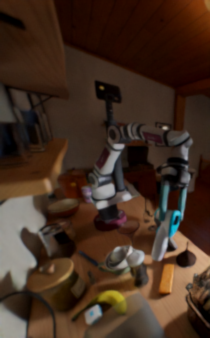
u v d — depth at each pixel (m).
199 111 3.369
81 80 1.534
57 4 0.847
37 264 0.401
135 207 0.867
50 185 0.199
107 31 1.132
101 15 0.949
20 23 0.156
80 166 1.896
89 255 0.479
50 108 1.417
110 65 1.695
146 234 0.654
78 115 1.655
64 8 0.882
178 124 2.903
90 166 2.006
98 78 1.658
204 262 0.553
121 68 1.807
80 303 0.331
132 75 1.955
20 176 0.183
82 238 0.547
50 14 0.147
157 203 2.613
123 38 1.226
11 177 0.175
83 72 1.516
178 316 0.352
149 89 2.246
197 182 4.174
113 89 0.472
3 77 0.387
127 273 0.447
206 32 1.069
